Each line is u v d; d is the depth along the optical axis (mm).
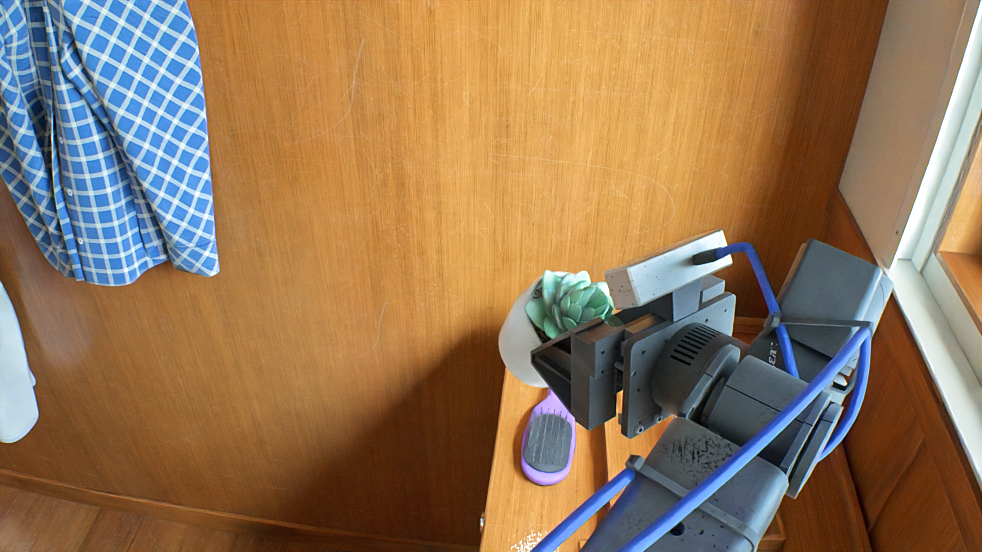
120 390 1438
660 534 237
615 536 288
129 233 1081
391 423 1393
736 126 956
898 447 735
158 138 996
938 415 647
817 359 374
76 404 1491
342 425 1414
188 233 1078
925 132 659
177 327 1301
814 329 376
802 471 307
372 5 907
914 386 703
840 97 911
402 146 1029
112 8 876
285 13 923
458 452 1425
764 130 954
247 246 1167
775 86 915
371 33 931
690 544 281
